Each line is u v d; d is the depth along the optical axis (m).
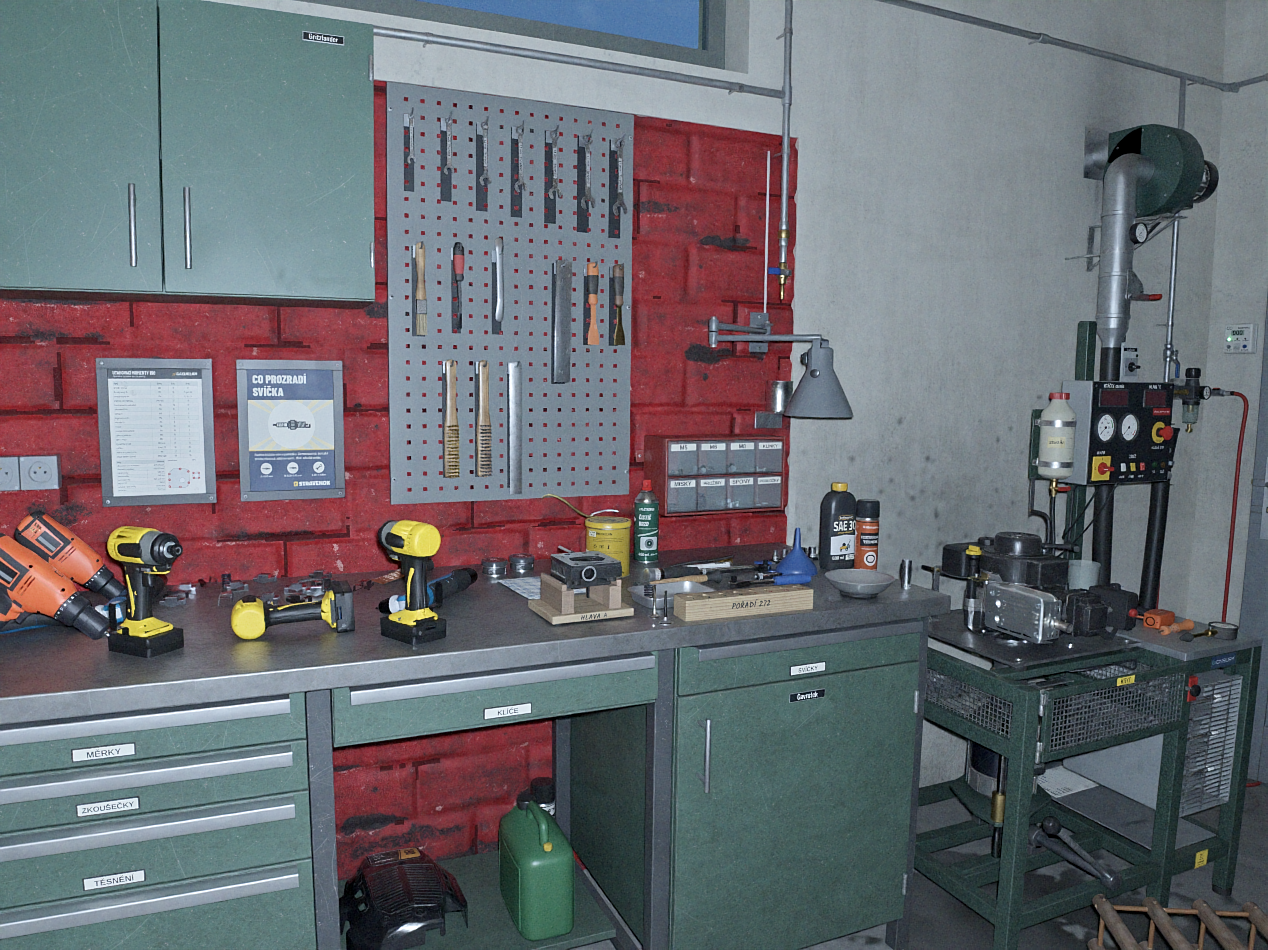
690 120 2.366
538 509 2.321
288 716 1.457
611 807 2.101
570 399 2.292
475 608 1.811
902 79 2.627
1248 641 2.246
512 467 2.216
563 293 2.217
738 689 1.806
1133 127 2.811
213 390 1.986
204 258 1.705
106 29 1.595
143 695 1.333
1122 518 3.220
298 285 1.779
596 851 2.204
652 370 2.408
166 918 1.411
